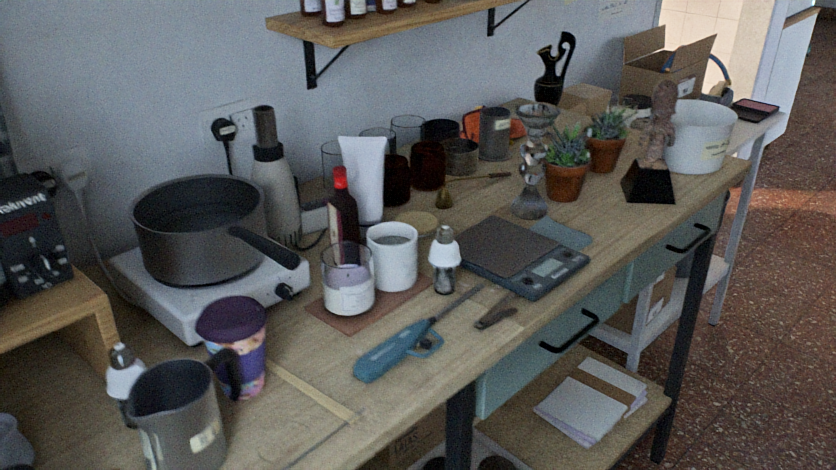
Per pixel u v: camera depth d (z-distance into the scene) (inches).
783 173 140.25
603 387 71.34
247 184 42.36
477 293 42.76
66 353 38.18
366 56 57.43
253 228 39.28
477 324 39.43
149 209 41.44
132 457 31.86
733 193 132.86
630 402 69.52
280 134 53.88
